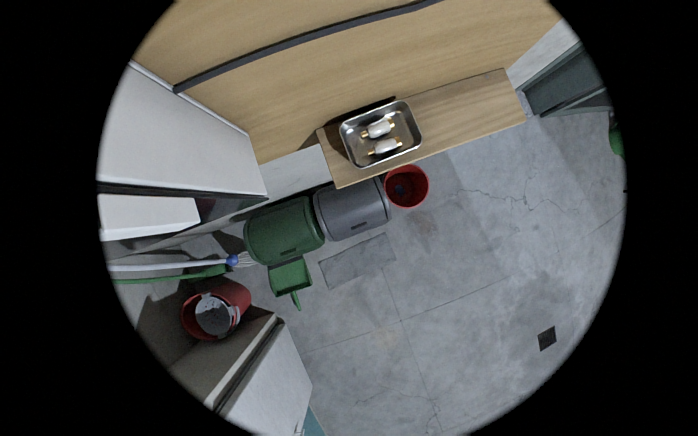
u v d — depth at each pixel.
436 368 1.411
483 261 1.449
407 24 0.191
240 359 0.950
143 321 0.957
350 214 0.982
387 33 0.195
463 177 1.478
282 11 0.136
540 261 1.448
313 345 1.421
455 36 0.232
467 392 1.399
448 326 1.427
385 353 1.418
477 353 1.416
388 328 1.427
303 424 1.135
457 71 0.326
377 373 1.411
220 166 0.193
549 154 1.486
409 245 1.455
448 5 0.179
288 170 0.626
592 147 1.490
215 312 1.259
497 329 1.424
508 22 0.229
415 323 1.429
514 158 1.485
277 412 0.914
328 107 0.302
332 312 1.433
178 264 0.837
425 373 1.410
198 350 1.132
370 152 0.338
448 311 1.433
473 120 0.360
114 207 0.085
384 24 0.182
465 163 1.483
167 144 0.135
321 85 0.244
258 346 1.121
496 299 1.435
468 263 1.449
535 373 1.401
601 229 1.457
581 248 1.451
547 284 1.439
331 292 1.440
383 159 0.327
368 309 1.434
